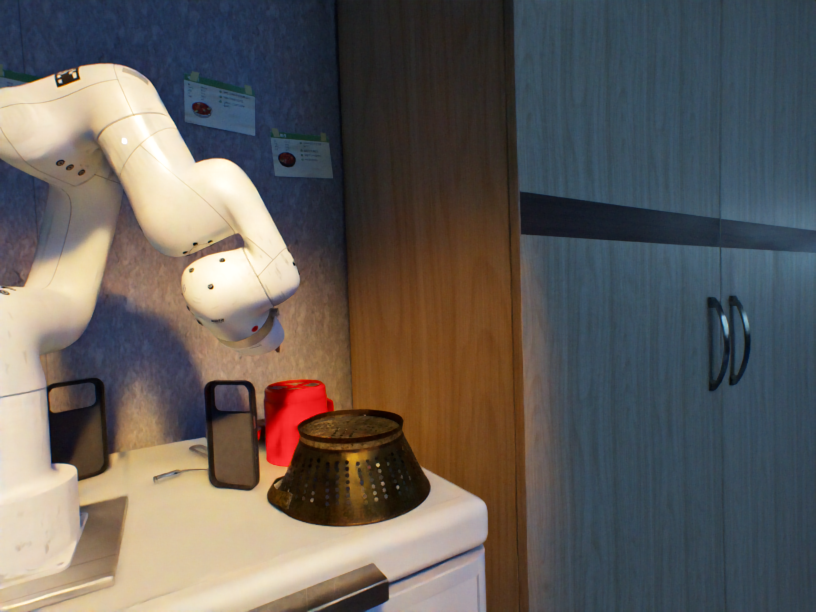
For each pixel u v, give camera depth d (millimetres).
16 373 433
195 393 944
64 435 670
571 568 682
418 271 832
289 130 1042
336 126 1104
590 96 690
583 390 691
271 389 723
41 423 457
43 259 538
